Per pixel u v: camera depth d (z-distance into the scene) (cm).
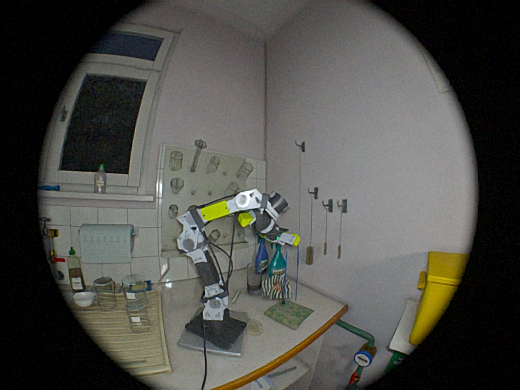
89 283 48.2
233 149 98.3
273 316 50.9
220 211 42.3
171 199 74.7
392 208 45.6
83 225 44.4
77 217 48.6
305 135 81.3
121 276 58.6
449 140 28.7
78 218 48.8
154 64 72.2
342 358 49.4
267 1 78.2
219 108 93.2
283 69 97.4
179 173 77.4
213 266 45.5
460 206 26.4
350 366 44.8
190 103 82.6
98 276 51.6
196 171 82.6
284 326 46.2
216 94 92.0
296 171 86.3
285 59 95.5
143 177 73.8
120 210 61.4
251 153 106.0
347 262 58.3
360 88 54.1
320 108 72.7
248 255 100.9
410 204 40.4
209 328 39.2
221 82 93.9
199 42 83.7
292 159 89.2
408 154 40.9
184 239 40.3
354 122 58.0
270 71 110.9
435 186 33.5
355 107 57.1
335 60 62.8
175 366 26.0
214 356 32.1
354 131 58.2
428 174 35.4
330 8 58.6
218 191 89.5
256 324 47.4
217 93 92.4
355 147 58.1
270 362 31.0
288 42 92.4
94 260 43.8
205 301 40.4
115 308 40.3
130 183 68.5
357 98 55.9
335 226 64.8
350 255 57.6
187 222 40.7
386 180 47.8
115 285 55.2
